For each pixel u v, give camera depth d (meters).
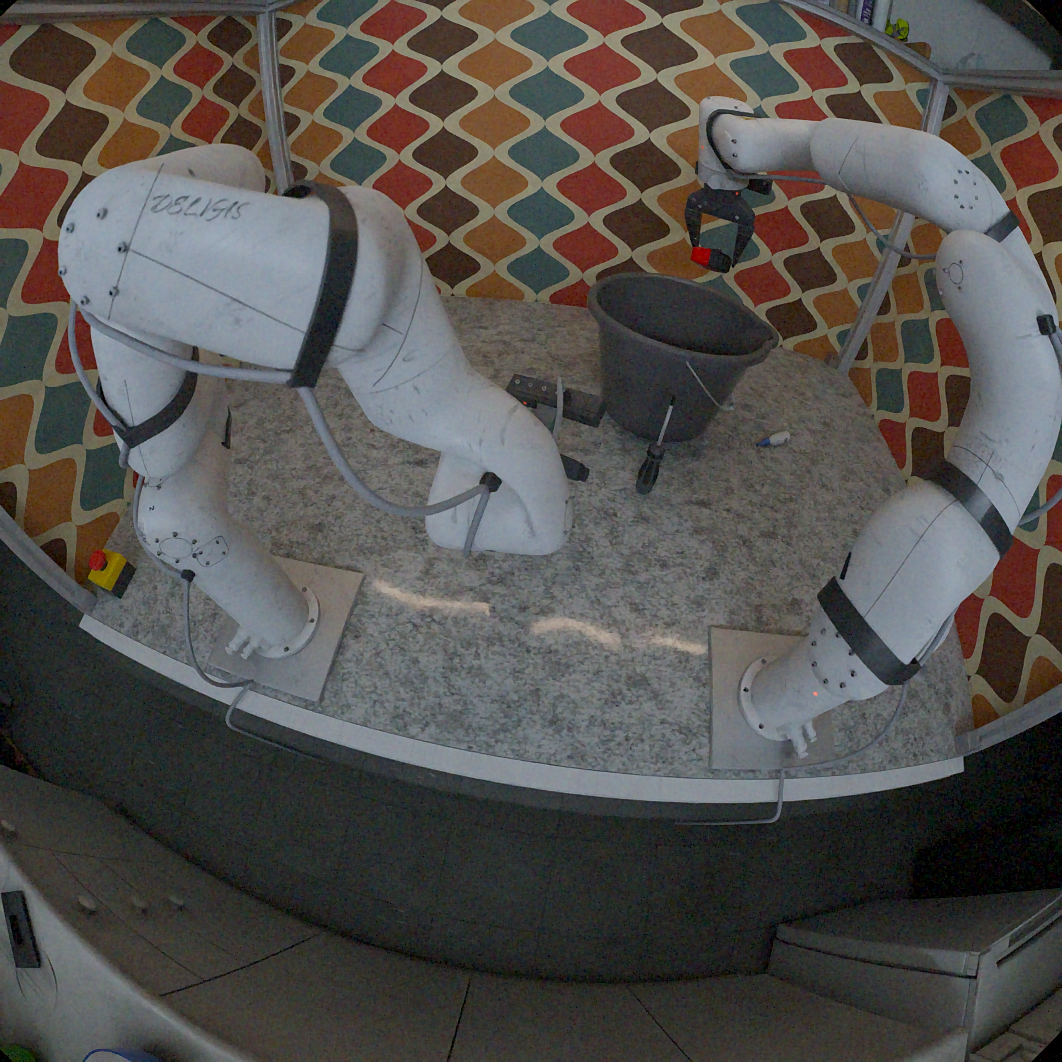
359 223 0.154
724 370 0.638
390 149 0.833
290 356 0.176
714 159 0.409
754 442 0.849
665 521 0.717
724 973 0.758
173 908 0.487
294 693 0.520
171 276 0.128
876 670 0.241
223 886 0.828
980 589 0.532
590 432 0.840
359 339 0.183
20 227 0.235
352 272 0.155
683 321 0.843
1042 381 0.119
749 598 0.632
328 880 0.938
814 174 0.684
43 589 1.381
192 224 0.117
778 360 1.072
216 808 1.012
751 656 0.566
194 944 0.397
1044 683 0.315
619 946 0.855
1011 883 0.361
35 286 0.328
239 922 0.596
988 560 0.186
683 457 0.809
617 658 0.577
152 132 0.399
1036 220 0.234
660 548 0.684
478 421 0.294
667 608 0.622
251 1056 0.169
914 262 0.680
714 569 0.663
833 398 0.986
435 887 0.960
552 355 1.002
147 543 0.321
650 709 0.535
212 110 0.511
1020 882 0.331
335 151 0.830
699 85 0.590
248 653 0.518
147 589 0.603
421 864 0.998
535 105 0.715
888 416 0.884
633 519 0.717
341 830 1.036
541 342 1.038
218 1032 0.193
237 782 1.076
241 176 0.166
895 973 0.319
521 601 0.625
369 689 0.541
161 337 0.217
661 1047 0.366
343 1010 0.399
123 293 0.126
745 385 0.976
